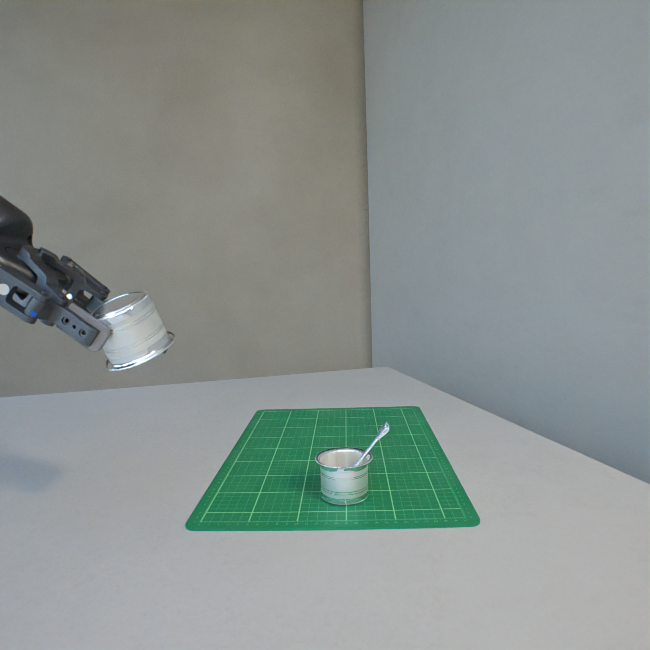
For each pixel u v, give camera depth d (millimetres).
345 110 1783
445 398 1004
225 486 608
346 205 1815
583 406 865
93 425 885
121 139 1599
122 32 1568
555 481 596
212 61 1649
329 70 1754
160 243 1661
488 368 1147
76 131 1561
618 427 791
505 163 1038
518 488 582
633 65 717
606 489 567
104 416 943
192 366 1724
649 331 726
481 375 1177
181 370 1716
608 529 479
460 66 1178
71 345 1616
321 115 1762
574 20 821
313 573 429
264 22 1681
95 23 1545
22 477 652
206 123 1664
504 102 1026
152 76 1605
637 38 706
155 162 1633
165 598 398
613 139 766
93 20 1542
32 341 1584
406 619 366
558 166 889
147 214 1642
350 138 1797
